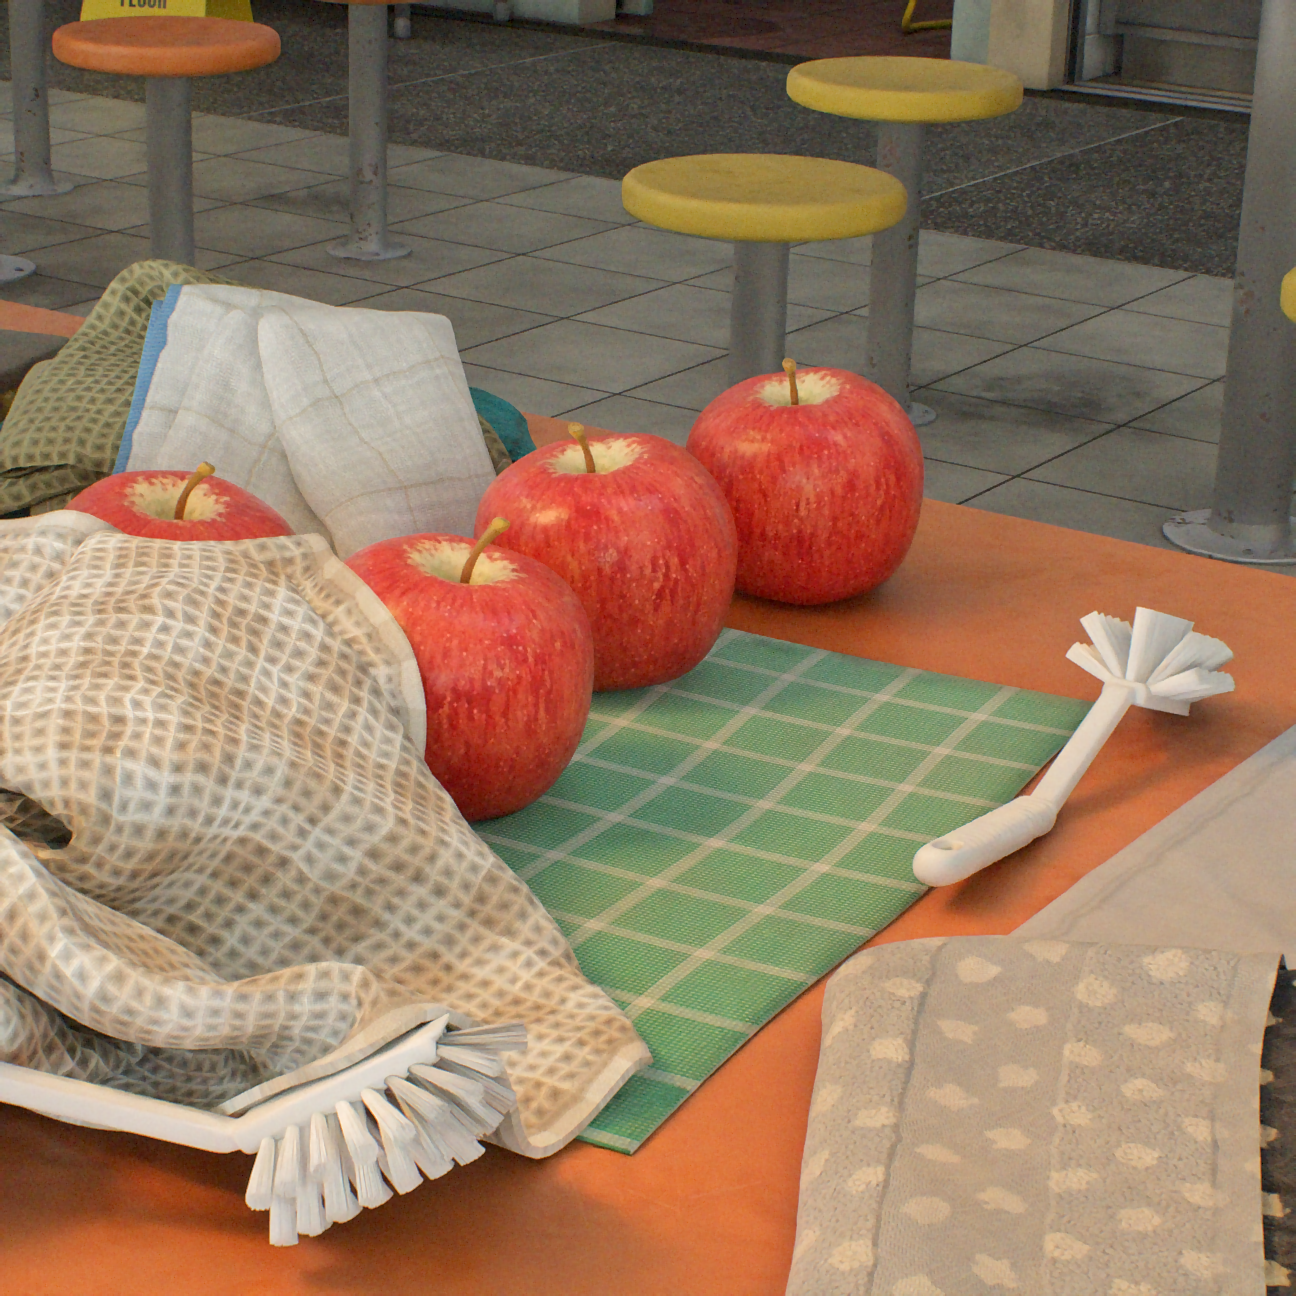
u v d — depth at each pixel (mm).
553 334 4345
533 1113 636
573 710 774
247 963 688
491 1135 620
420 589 760
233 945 690
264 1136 586
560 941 692
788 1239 599
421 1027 585
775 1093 656
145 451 930
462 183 5355
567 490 852
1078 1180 587
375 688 722
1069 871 771
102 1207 604
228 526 813
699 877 759
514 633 758
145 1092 642
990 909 748
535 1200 611
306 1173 580
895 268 3888
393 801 690
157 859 668
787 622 945
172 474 836
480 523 869
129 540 743
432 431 932
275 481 923
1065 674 908
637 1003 691
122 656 690
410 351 948
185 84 4008
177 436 920
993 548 1022
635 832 785
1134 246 5010
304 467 914
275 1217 580
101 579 721
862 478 930
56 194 5166
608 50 6820
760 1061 670
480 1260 589
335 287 4582
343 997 592
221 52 3890
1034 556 1015
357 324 942
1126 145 5879
